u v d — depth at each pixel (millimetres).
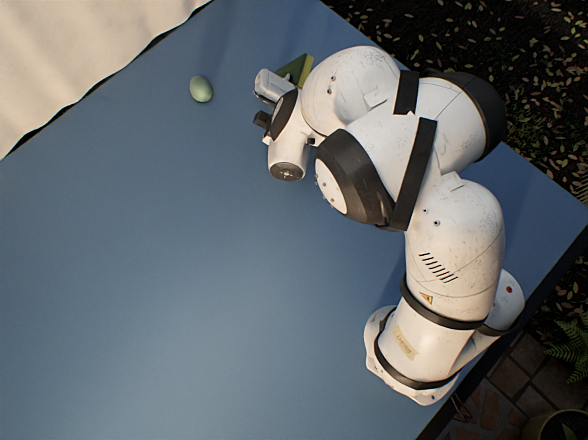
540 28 2178
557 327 1712
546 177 1115
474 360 971
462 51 2129
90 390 944
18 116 1080
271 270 1031
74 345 973
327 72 514
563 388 1641
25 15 910
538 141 1975
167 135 1144
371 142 437
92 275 1024
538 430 1441
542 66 2105
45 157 1120
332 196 462
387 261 1041
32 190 1091
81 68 1119
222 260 1038
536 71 2096
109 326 987
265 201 1087
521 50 2122
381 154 434
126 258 1038
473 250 437
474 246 434
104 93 1183
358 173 432
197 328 987
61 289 1013
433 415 934
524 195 1098
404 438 919
